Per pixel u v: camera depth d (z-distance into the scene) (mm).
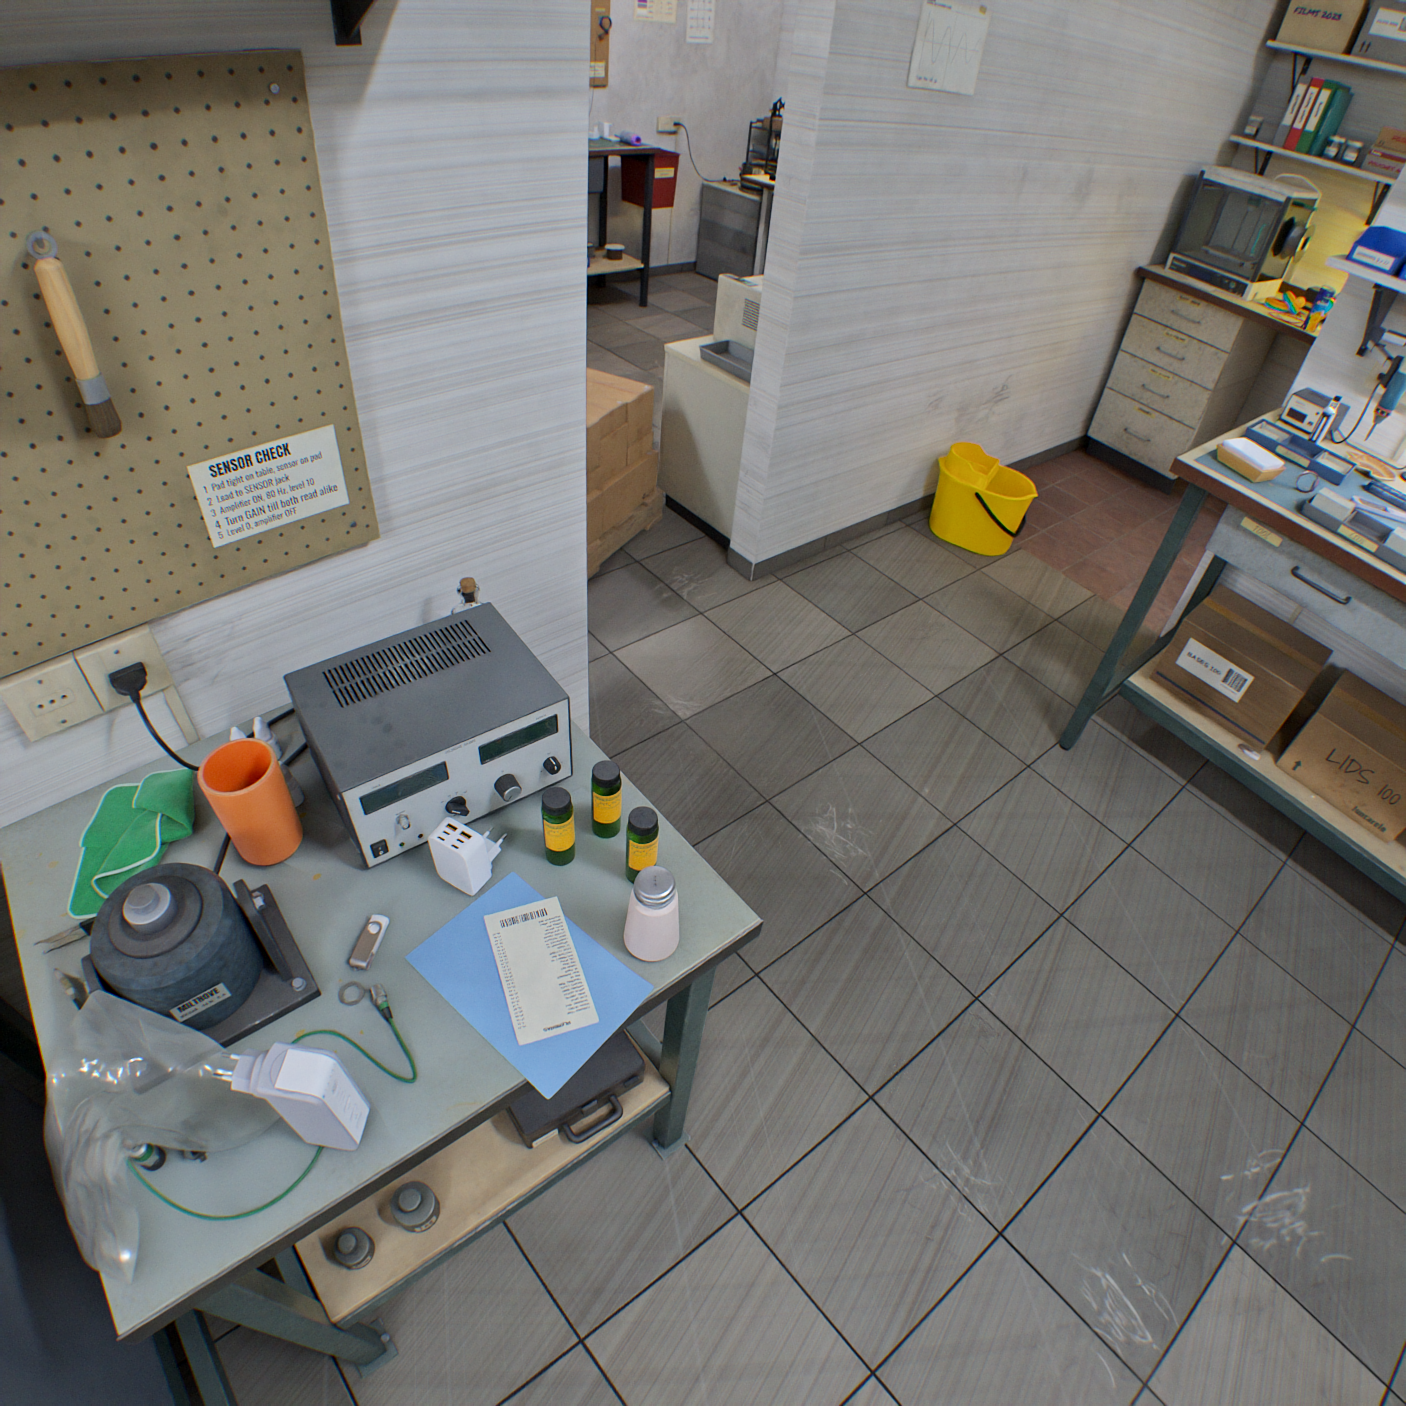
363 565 1005
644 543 2797
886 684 2379
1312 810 1882
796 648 2461
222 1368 1002
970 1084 1547
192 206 627
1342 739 1818
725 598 2610
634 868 866
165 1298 558
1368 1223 1362
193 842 868
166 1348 974
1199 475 1596
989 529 2861
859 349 2329
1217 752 2018
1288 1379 1176
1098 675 2056
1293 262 2809
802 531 2706
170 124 579
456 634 951
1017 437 3287
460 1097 706
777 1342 1205
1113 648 1989
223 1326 1134
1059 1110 1515
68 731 859
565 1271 1258
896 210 2067
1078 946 1792
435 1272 1235
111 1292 555
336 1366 1119
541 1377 1142
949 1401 1152
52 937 747
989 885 1898
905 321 2381
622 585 2614
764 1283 1270
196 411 738
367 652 910
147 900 635
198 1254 584
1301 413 1845
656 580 2648
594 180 3910
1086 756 2237
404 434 934
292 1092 568
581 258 936
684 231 5027
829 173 1852
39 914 780
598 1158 1399
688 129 4566
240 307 707
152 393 700
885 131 1870
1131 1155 1453
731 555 2705
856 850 1943
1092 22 2055
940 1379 1174
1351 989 1741
